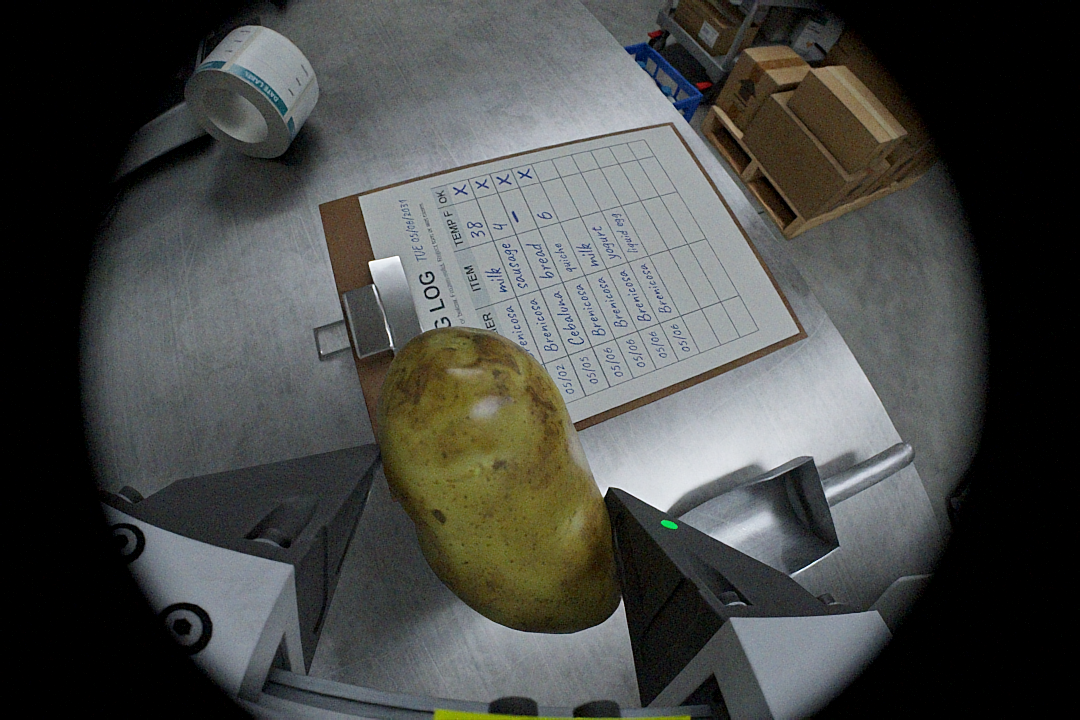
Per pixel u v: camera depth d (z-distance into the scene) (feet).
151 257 0.884
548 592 0.332
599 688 0.683
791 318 0.955
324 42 1.179
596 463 0.819
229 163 0.991
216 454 0.757
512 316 0.894
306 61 0.878
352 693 0.172
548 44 1.241
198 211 0.936
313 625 0.237
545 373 0.384
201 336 0.833
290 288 0.888
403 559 0.731
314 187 0.982
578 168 1.048
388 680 0.659
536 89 1.159
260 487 0.245
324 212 0.948
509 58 1.200
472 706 0.182
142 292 0.853
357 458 0.339
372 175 1.007
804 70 4.202
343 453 0.342
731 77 4.522
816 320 0.978
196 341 0.828
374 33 1.205
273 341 0.845
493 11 1.286
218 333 0.839
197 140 1.013
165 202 0.939
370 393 0.817
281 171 0.992
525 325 0.889
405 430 0.314
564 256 0.955
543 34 1.258
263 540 0.191
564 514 0.351
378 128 1.062
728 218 1.038
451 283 0.908
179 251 0.895
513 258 0.942
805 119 3.902
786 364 0.930
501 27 1.255
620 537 0.377
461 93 1.130
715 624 0.222
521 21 1.276
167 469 0.736
